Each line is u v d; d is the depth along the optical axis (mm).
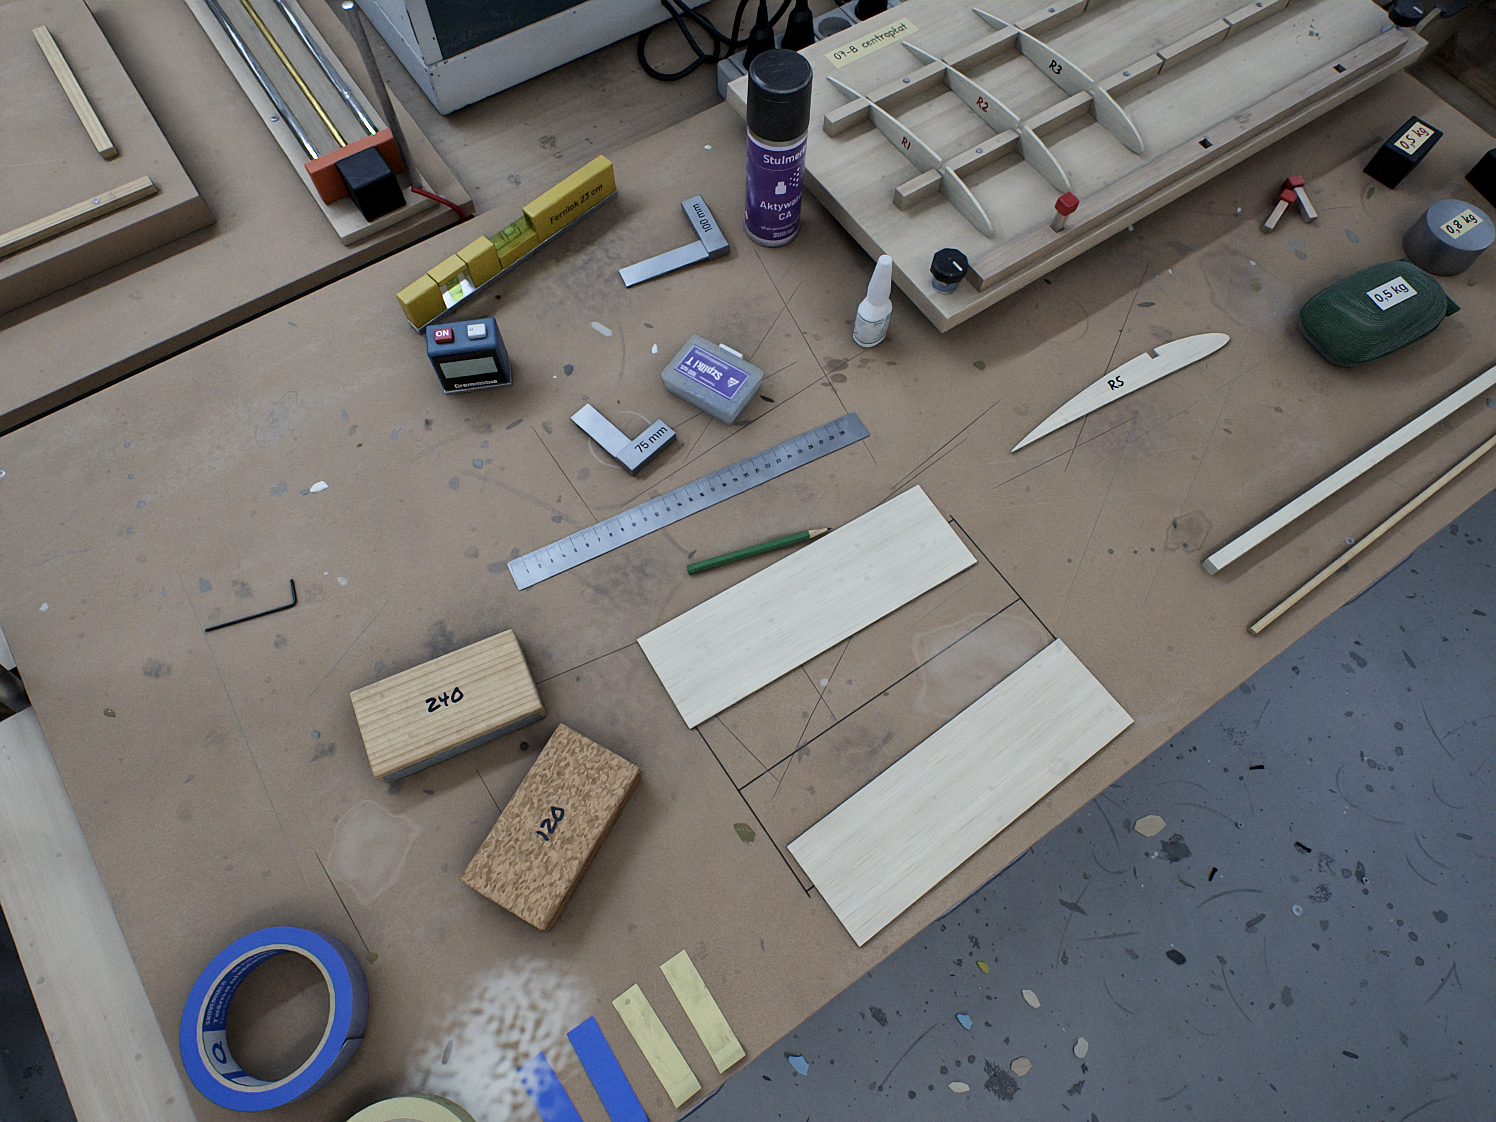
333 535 744
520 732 684
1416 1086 1358
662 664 705
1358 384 826
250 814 657
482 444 781
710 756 681
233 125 976
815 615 723
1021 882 1459
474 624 717
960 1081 1347
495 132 1063
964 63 901
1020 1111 1334
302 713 686
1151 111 896
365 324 827
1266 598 742
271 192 941
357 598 723
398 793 665
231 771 668
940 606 732
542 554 741
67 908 657
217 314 879
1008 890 1454
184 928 626
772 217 840
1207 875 1470
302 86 954
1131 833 1493
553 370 812
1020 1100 1339
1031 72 914
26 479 758
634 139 1063
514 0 993
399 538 745
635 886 644
